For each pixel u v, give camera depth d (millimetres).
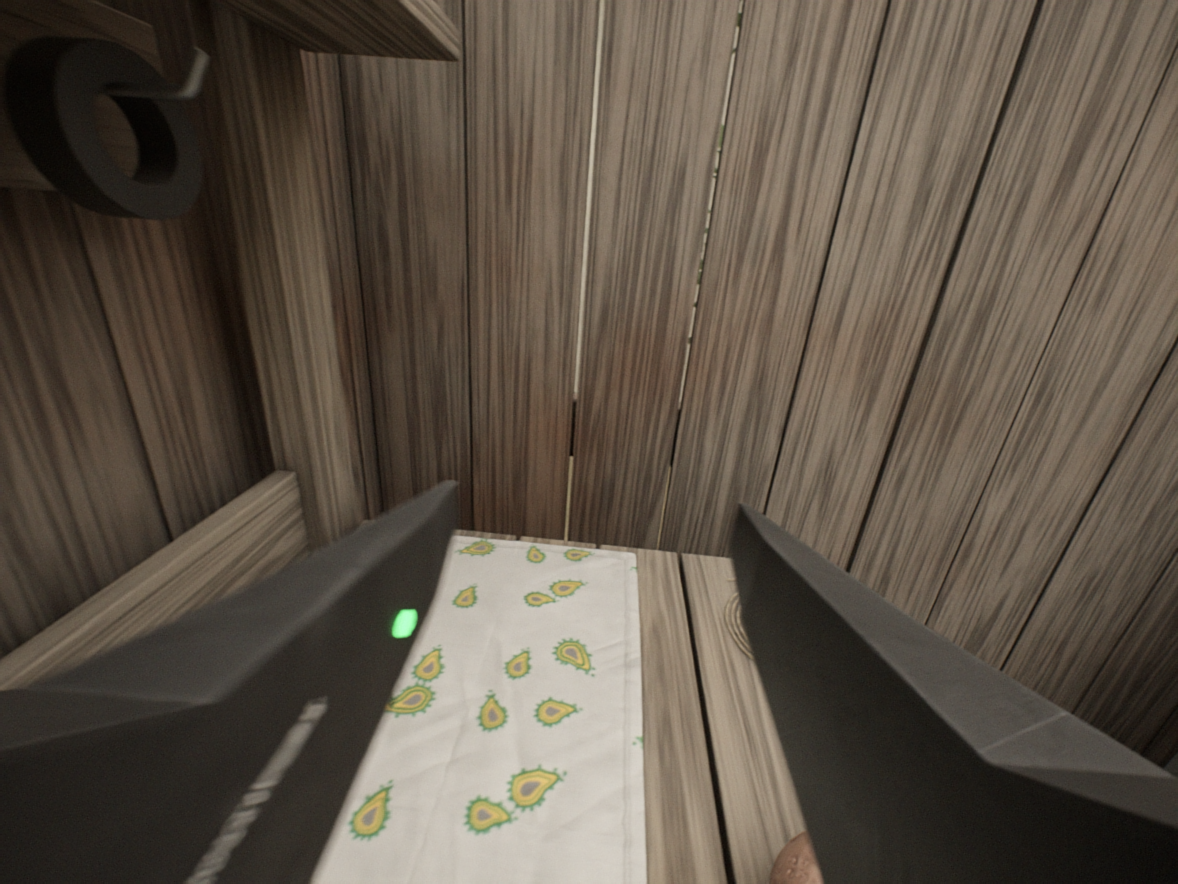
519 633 414
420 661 381
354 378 663
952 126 541
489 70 551
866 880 58
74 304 314
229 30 329
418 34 329
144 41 281
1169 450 656
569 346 663
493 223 611
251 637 51
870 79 536
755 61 531
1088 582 740
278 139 368
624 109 557
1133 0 489
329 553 68
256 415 486
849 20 512
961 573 752
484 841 274
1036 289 594
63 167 213
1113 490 683
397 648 77
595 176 585
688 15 521
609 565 505
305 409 433
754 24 519
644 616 443
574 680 375
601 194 592
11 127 225
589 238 611
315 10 302
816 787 68
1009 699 51
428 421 720
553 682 372
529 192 595
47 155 210
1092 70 512
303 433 440
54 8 237
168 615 331
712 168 573
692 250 608
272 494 424
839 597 67
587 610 444
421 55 372
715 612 455
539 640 408
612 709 355
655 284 626
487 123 571
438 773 305
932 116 539
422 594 84
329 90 550
